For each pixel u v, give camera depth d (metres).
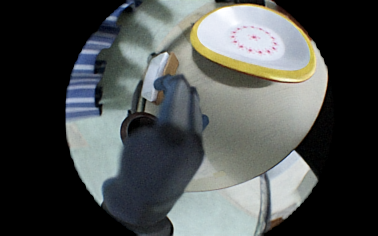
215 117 0.123
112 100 0.250
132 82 0.296
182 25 0.155
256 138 0.091
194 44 0.081
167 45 0.195
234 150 0.109
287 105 0.063
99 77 0.092
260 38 0.061
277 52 0.052
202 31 0.082
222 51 0.075
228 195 0.796
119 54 0.134
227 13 0.054
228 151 0.114
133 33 0.106
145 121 0.169
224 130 0.117
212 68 0.121
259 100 0.088
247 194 0.636
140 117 0.150
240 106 0.103
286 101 0.064
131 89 0.320
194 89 0.062
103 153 0.273
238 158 0.105
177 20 0.163
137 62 0.238
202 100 0.134
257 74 0.051
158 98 0.145
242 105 0.101
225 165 0.116
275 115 0.075
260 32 0.055
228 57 0.064
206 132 0.133
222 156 0.119
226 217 0.381
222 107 0.117
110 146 0.390
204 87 0.131
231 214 0.440
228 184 0.111
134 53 0.190
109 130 0.324
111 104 0.256
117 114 0.332
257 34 0.061
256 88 0.088
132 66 0.233
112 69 0.153
